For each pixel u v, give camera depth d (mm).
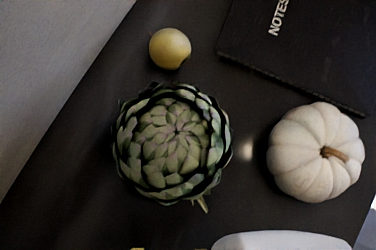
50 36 289
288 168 378
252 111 443
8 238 383
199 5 463
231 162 428
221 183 421
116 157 320
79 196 401
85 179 406
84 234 394
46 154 406
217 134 304
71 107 420
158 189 328
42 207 394
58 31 297
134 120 299
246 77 451
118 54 439
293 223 421
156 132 294
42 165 403
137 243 398
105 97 426
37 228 389
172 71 442
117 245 395
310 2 469
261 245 127
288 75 444
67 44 328
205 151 301
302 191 378
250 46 446
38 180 399
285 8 463
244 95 446
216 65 449
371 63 462
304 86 444
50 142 409
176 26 454
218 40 444
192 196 321
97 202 402
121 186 408
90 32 364
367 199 437
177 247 402
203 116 312
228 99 442
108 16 385
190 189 310
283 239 134
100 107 423
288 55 450
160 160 294
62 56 332
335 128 375
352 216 431
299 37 457
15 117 308
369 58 463
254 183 426
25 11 235
